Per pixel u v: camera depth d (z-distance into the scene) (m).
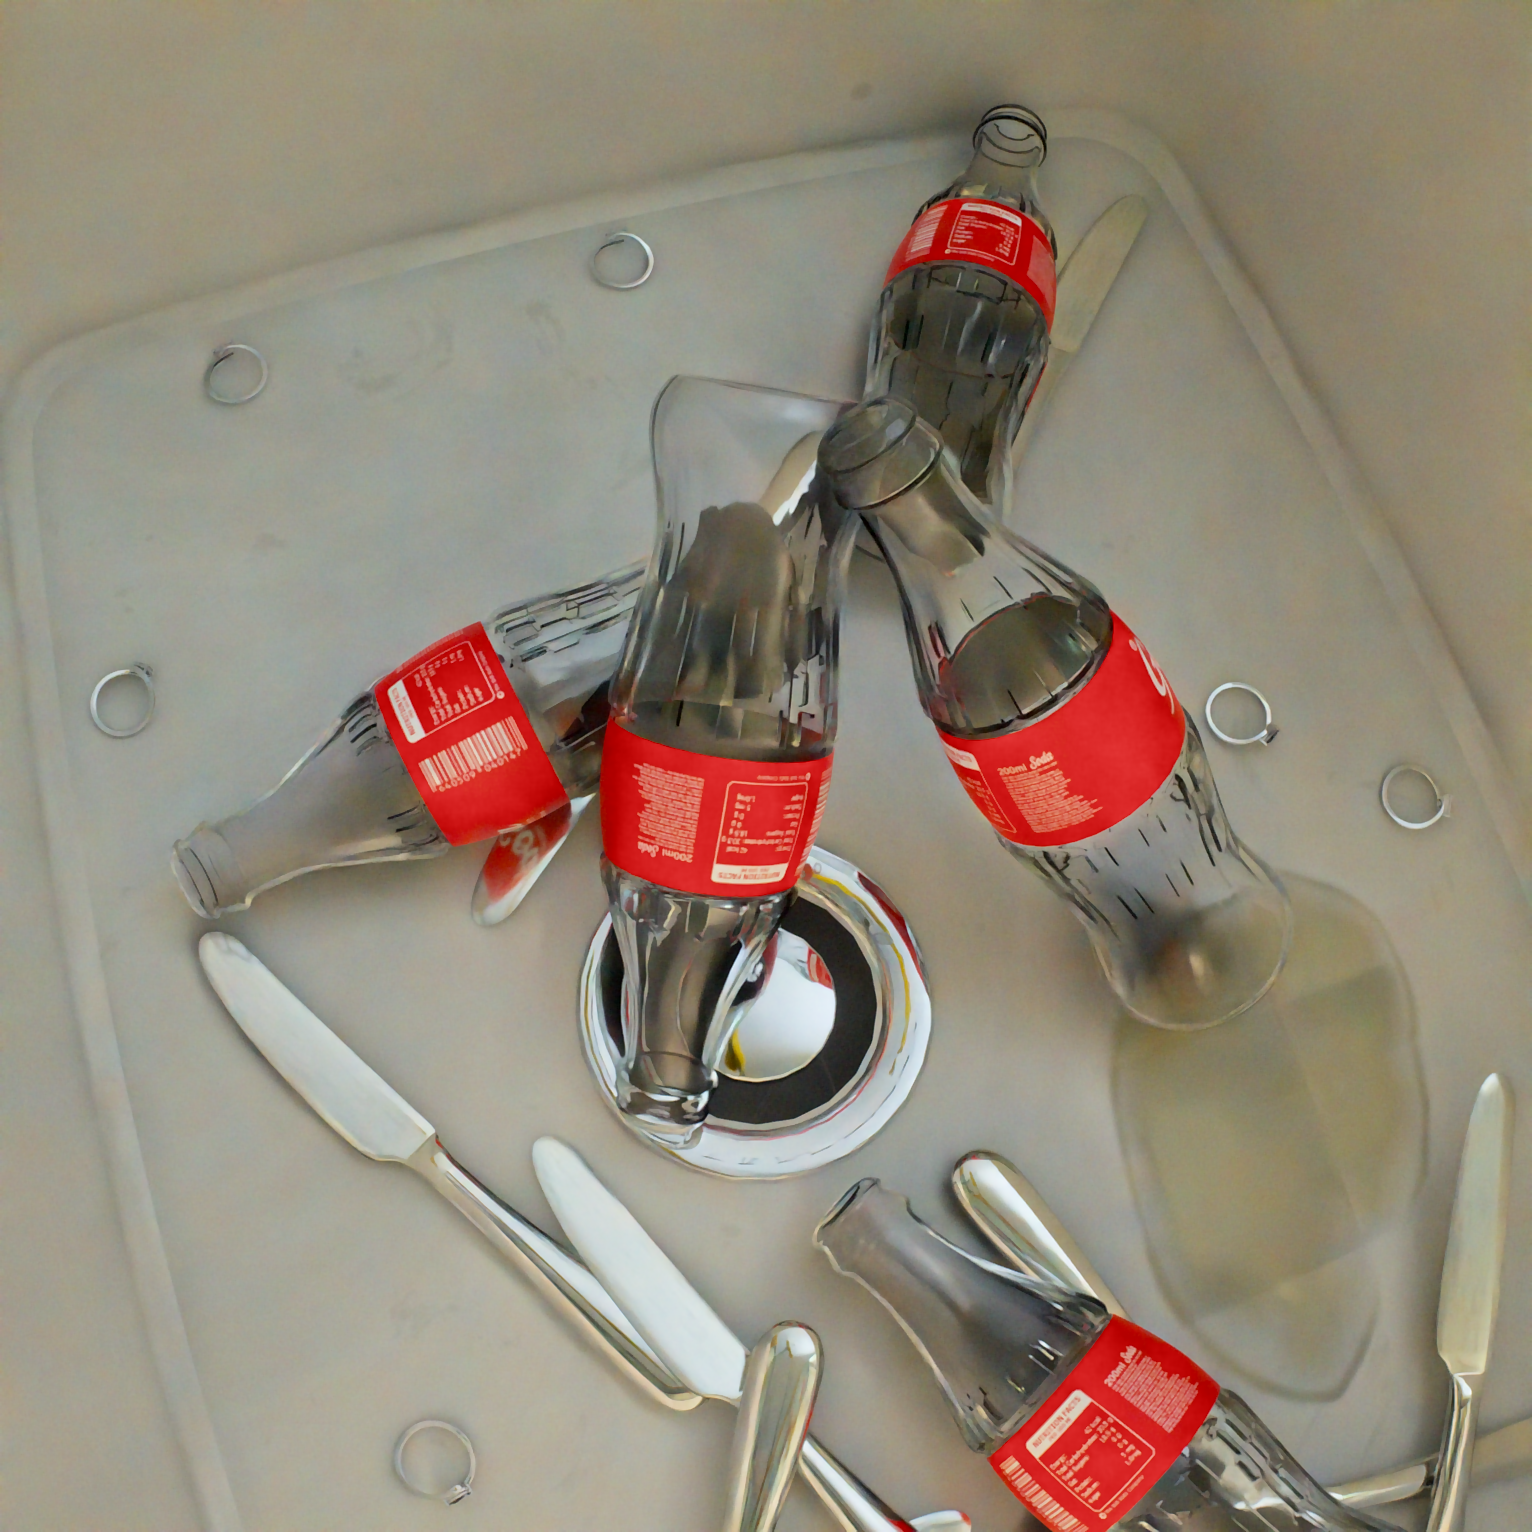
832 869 0.402
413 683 0.366
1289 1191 0.375
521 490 0.441
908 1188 0.373
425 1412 0.348
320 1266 0.360
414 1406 0.348
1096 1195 0.374
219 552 0.430
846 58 0.454
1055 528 0.444
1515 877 0.410
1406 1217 0.373
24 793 0.383
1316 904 0.404
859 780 0.413
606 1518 0.341
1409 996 0.396
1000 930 0.399
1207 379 0.468
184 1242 0.360
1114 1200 0.374
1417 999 0.396
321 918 0.392
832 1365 0.357
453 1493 0.335
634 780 0.329
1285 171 0.438
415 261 0.470
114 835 0.398
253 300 0.462
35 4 0.335
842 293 0.472
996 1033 0.389
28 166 0.383
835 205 0.486
